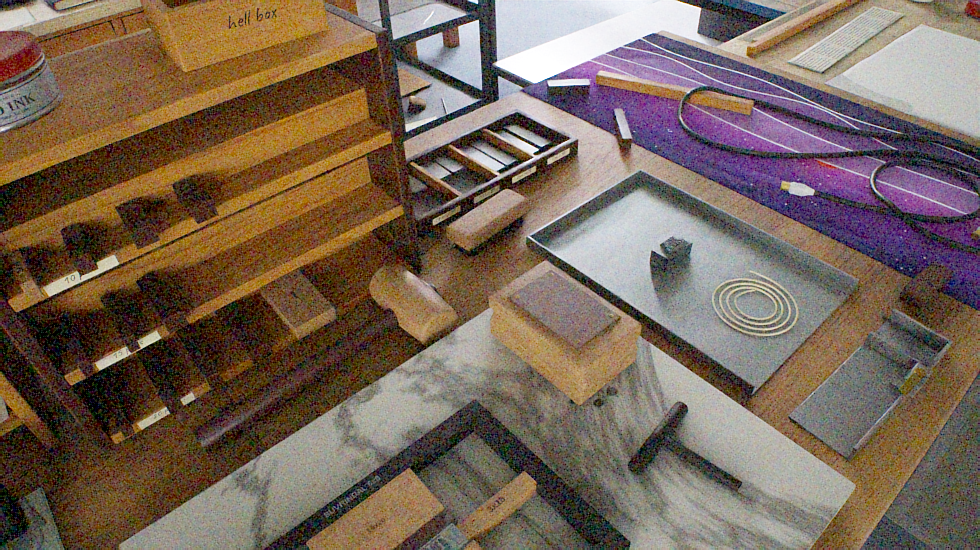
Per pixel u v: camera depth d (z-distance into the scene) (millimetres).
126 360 577
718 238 698
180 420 542
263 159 527
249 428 534
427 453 459
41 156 382
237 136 502
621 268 667
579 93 967
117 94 437
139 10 1521
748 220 723
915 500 1369
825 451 497
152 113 416
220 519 441
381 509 427
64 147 389
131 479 499
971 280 634
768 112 910
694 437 478
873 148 830
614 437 481
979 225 701
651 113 918
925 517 1338
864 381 544
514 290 540
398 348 596
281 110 532
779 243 675
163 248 527
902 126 871
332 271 664
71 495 489
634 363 534
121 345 485
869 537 1313
